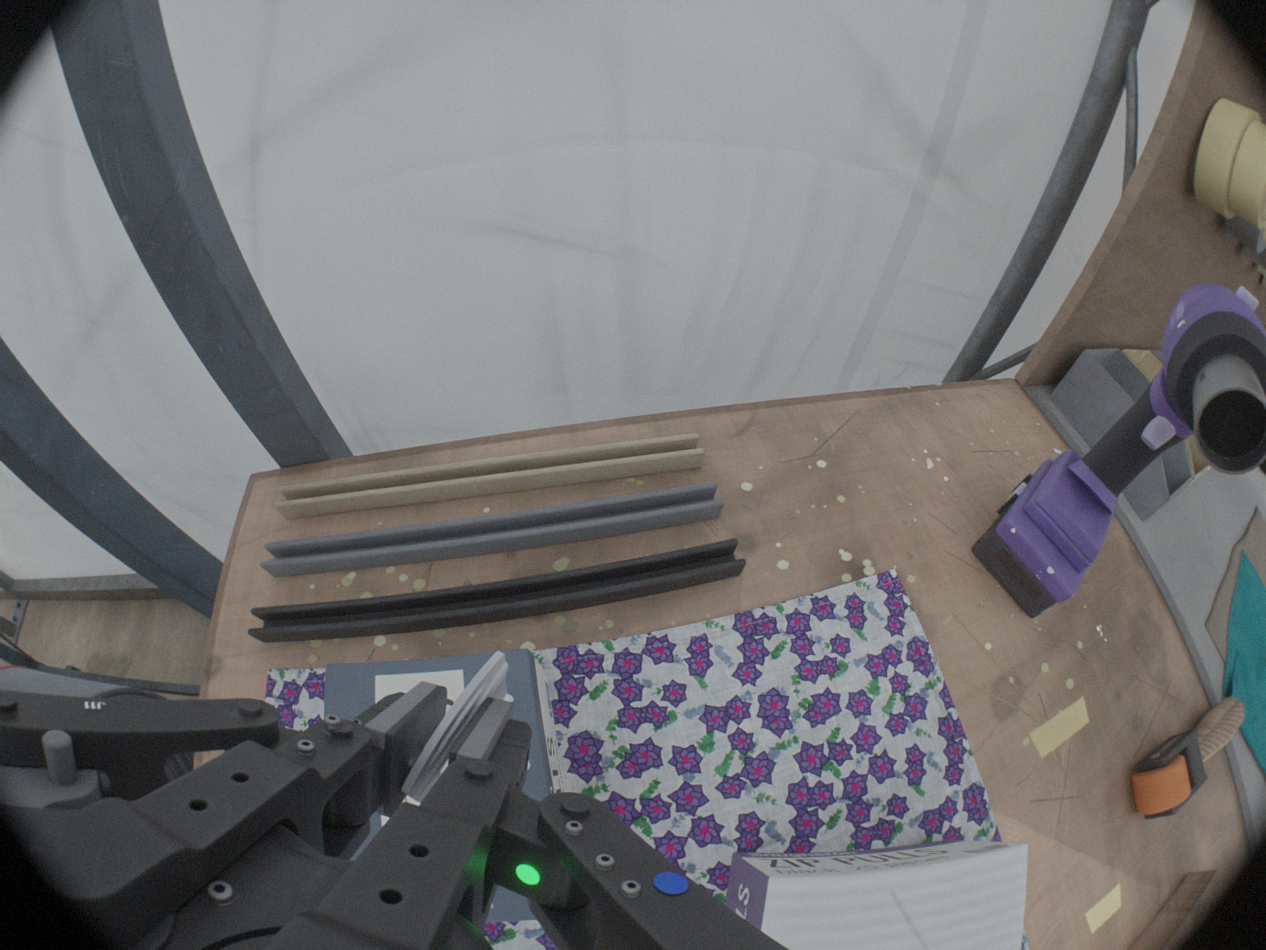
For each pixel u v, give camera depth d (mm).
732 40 395
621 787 181
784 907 105
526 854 55
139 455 628
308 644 211
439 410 783
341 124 376
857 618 239
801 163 544
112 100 76
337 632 208
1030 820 150
